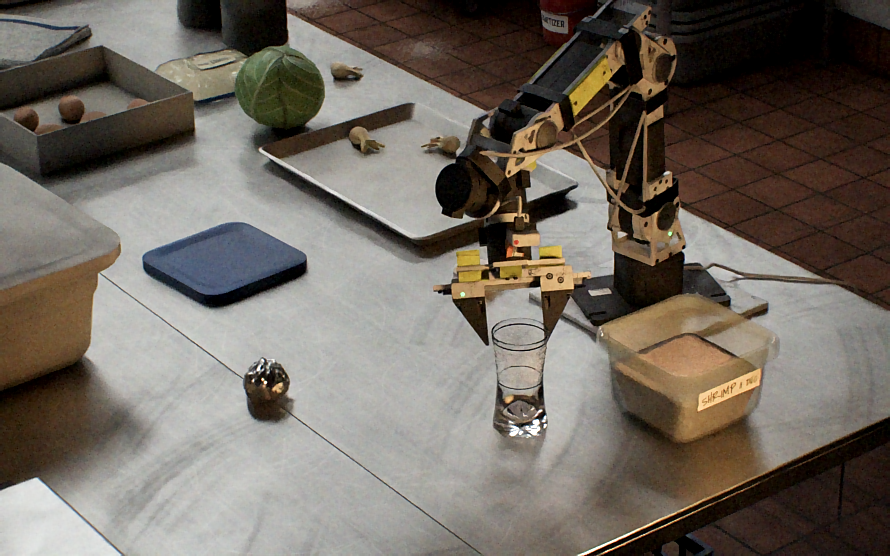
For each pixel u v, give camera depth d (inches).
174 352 120.09
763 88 248.52
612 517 104.86
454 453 110.27
